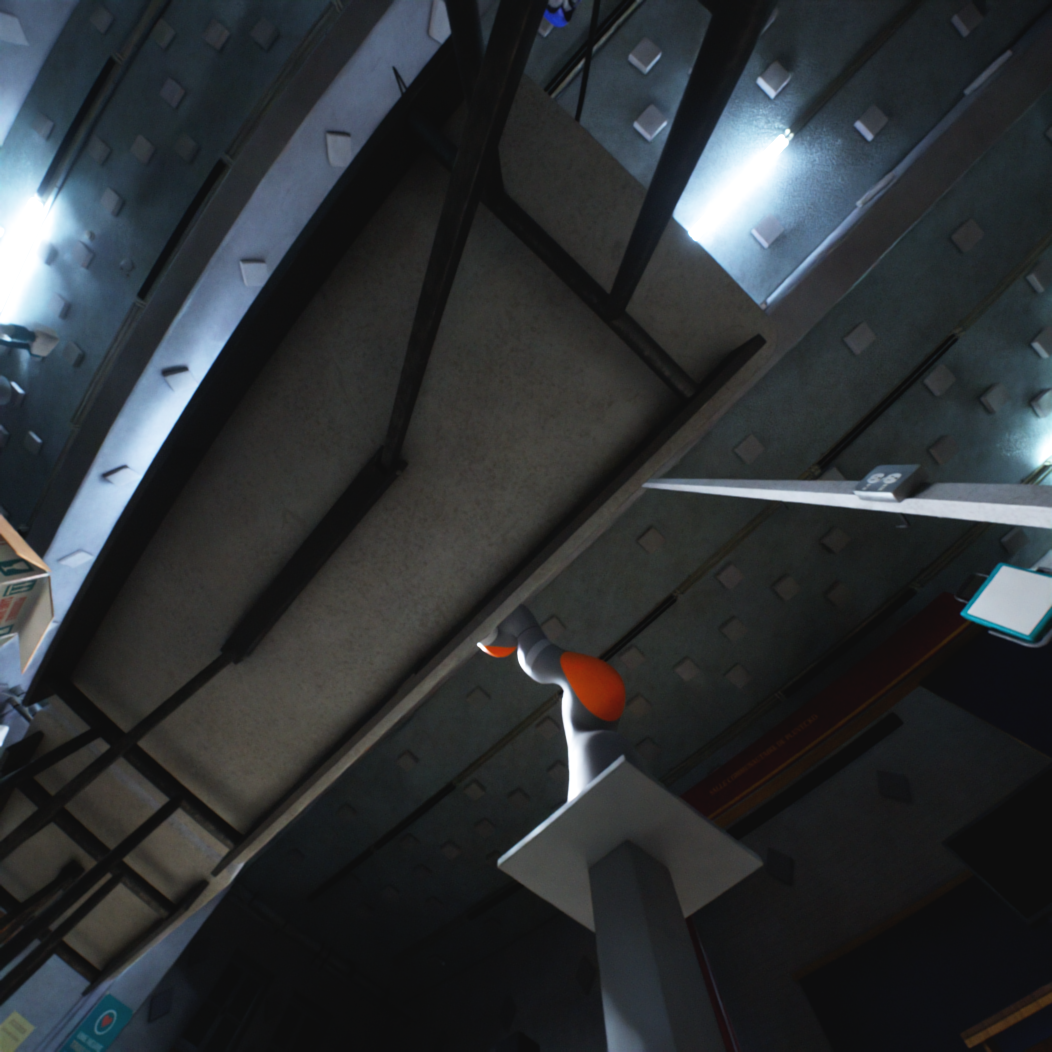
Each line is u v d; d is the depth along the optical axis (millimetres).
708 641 4026
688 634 4031
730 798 2759
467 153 177
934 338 3295
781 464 3631
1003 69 2256
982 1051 1775
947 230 3116
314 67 2707
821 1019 2438
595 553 3956
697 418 397
